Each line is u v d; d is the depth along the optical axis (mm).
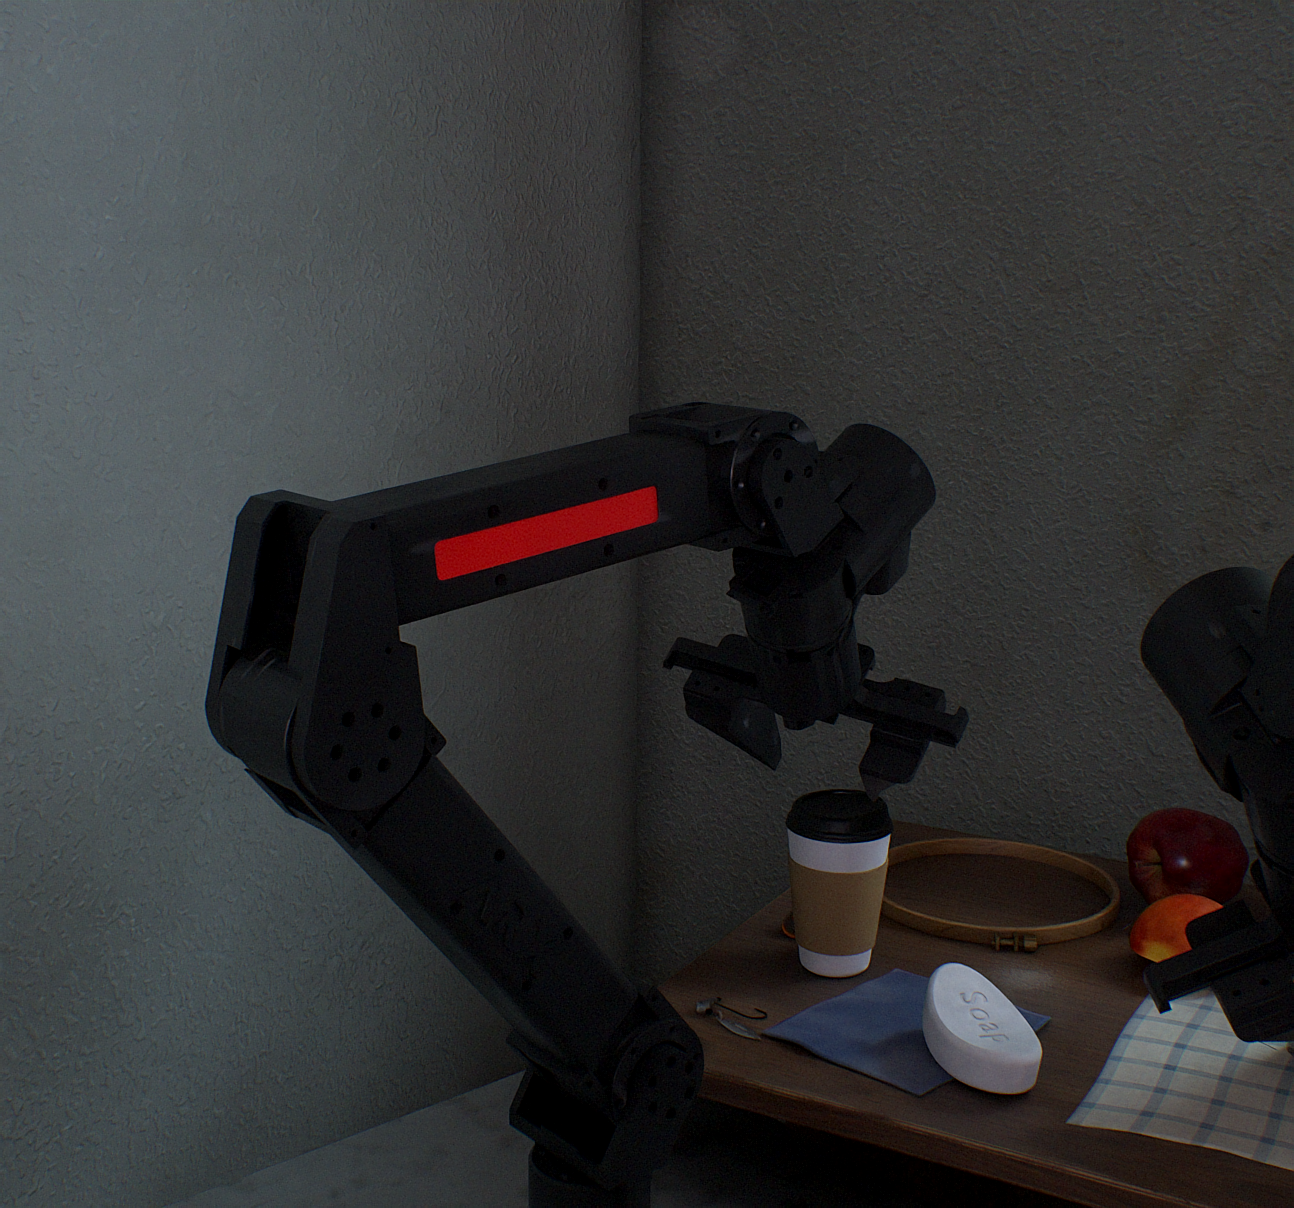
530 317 1347
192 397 1043
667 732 1549
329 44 1115
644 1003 846
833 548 881
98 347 975
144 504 1018
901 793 1445
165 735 1053
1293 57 1200
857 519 882
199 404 1048
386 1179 959
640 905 1596
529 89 1313
